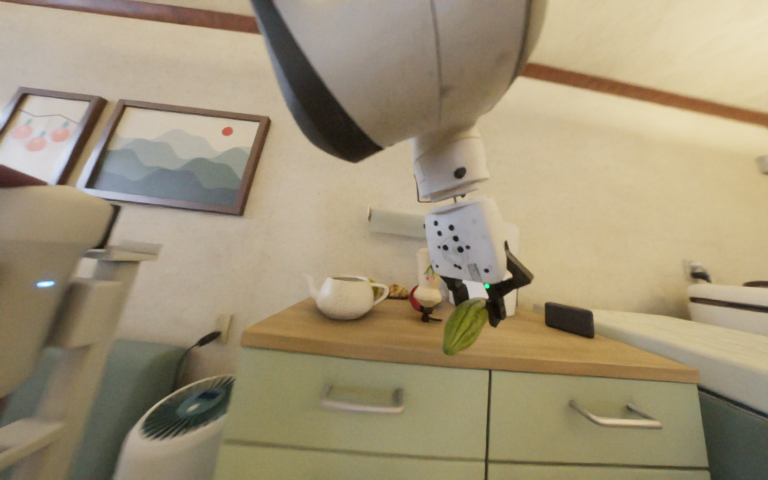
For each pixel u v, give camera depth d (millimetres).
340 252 718
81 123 716
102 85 780
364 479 215
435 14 76
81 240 217
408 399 234
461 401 238
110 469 413
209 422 424
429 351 243
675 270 803
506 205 802
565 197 830
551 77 938
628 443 241
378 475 217
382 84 93
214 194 711
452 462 224
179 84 806
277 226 720
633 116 953
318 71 91
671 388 258
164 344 571
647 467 240
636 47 784
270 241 707
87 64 795
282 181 754
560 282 755
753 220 886
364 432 224
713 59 783
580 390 250
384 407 203
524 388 246
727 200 896
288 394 226
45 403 225
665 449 243
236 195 716
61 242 203
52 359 461
